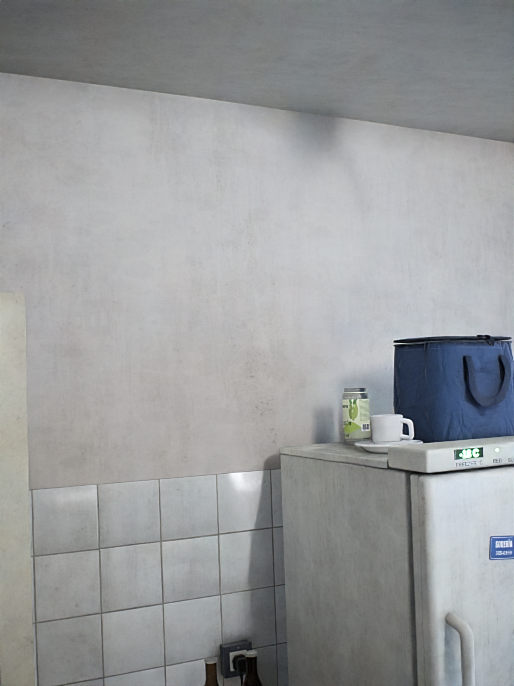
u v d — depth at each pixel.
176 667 1.821
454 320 2.256
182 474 1.862
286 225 2.032
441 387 1.711
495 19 1.559
